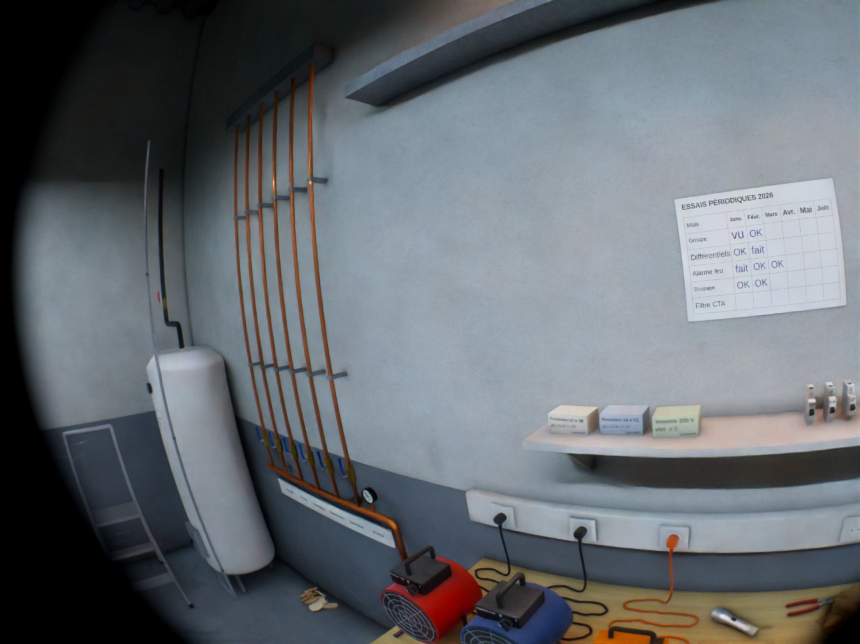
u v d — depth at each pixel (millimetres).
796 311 880
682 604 944
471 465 1406
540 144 1219
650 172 1061
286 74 1746
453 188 1385
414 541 1597
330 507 1898
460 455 1429
